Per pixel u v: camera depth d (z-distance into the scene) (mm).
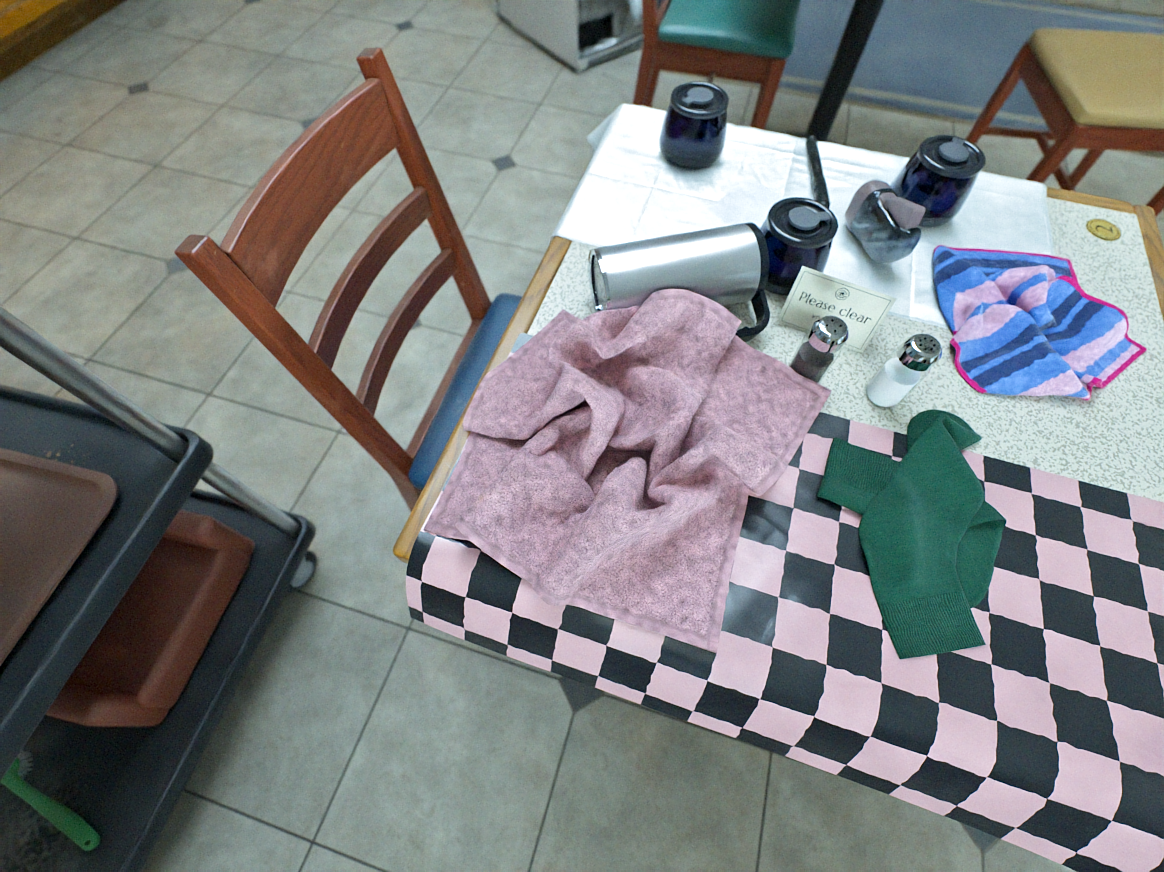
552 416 501
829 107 1699
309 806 1011
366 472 1347
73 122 2049
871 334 577
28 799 854
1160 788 396
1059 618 459
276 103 2120
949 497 502
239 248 530
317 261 1702
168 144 1987
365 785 1028
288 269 612
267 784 1027
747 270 563
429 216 841
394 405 1444
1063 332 609
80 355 1516
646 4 1465
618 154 764
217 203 1832
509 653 499
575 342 525
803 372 545
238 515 1124
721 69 1549
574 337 522
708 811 1012
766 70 1517
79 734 928
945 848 988
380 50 659
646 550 475
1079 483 520
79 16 2364
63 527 735
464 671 1127
